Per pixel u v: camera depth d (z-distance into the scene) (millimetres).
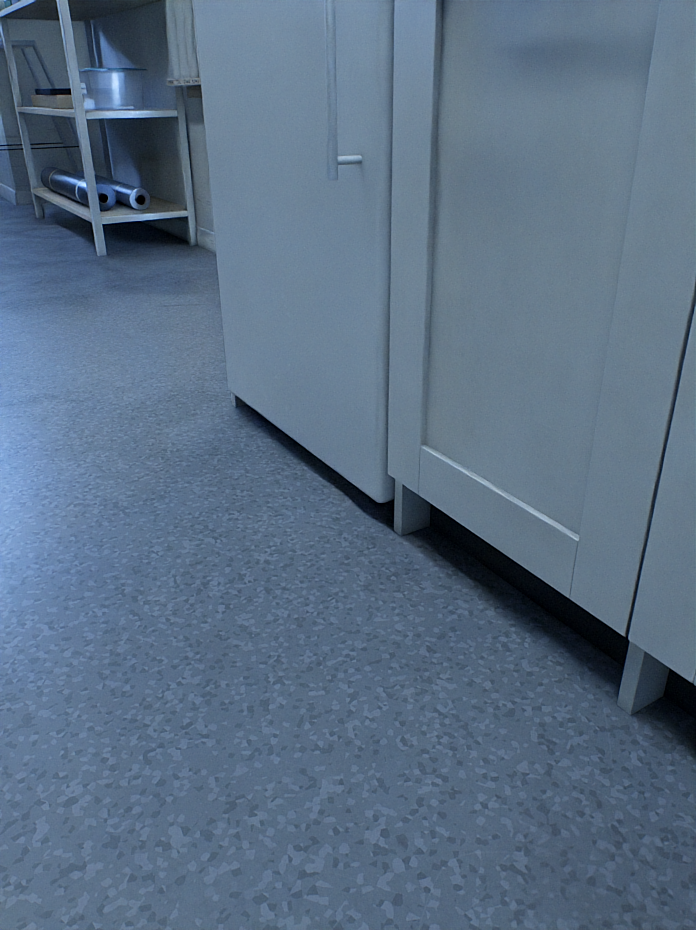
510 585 947
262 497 1156
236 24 1054
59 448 1320
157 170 3260
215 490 1178
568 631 867
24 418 1442
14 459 1282
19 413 1465
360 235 917
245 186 1157
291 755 708
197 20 1157
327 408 1105
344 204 930
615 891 586
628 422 636
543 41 624
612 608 707
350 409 1046
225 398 1528
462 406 840
